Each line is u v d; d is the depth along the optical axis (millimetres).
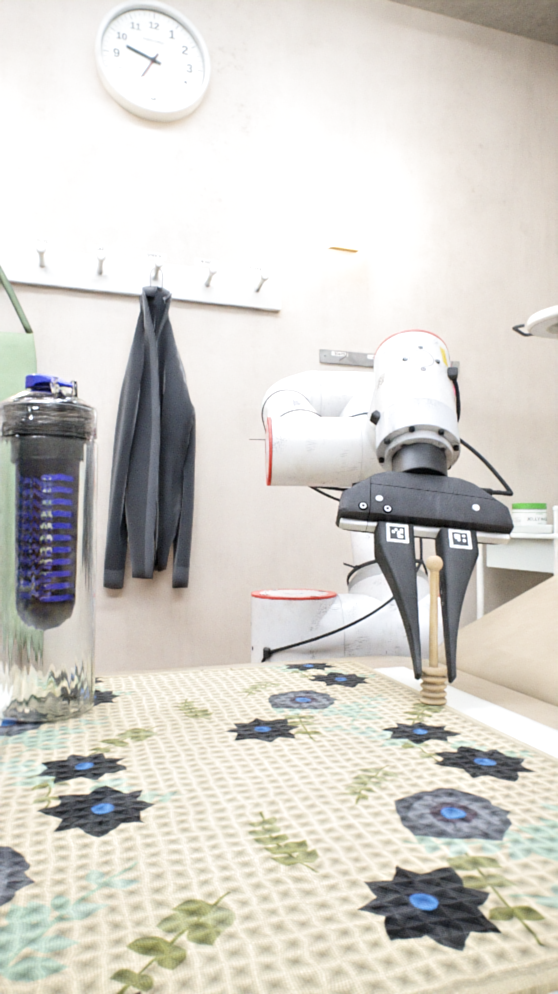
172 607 1743
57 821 297
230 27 1846
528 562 1775
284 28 1896
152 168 1766
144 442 1665
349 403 1085
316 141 1914
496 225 2093
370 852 270
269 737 416
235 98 1844
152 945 209
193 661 1755
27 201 1667
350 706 489
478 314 2061
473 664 643
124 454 1643
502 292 2091
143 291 1663
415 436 601
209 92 1822
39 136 1681
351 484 749
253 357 1834
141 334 1687
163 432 1676
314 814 305
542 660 591
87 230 1710
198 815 304
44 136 1685
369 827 292
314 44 1923
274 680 570
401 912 228
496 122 2106
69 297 1690
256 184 1854
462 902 234
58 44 1703
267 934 215
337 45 1945
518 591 2071
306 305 1887
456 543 553
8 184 1655
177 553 1684
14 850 270
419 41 2030
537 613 693
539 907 231
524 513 1871
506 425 2079
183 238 1786
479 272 2068
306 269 1891
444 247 2032
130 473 1658
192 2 1816
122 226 1737
